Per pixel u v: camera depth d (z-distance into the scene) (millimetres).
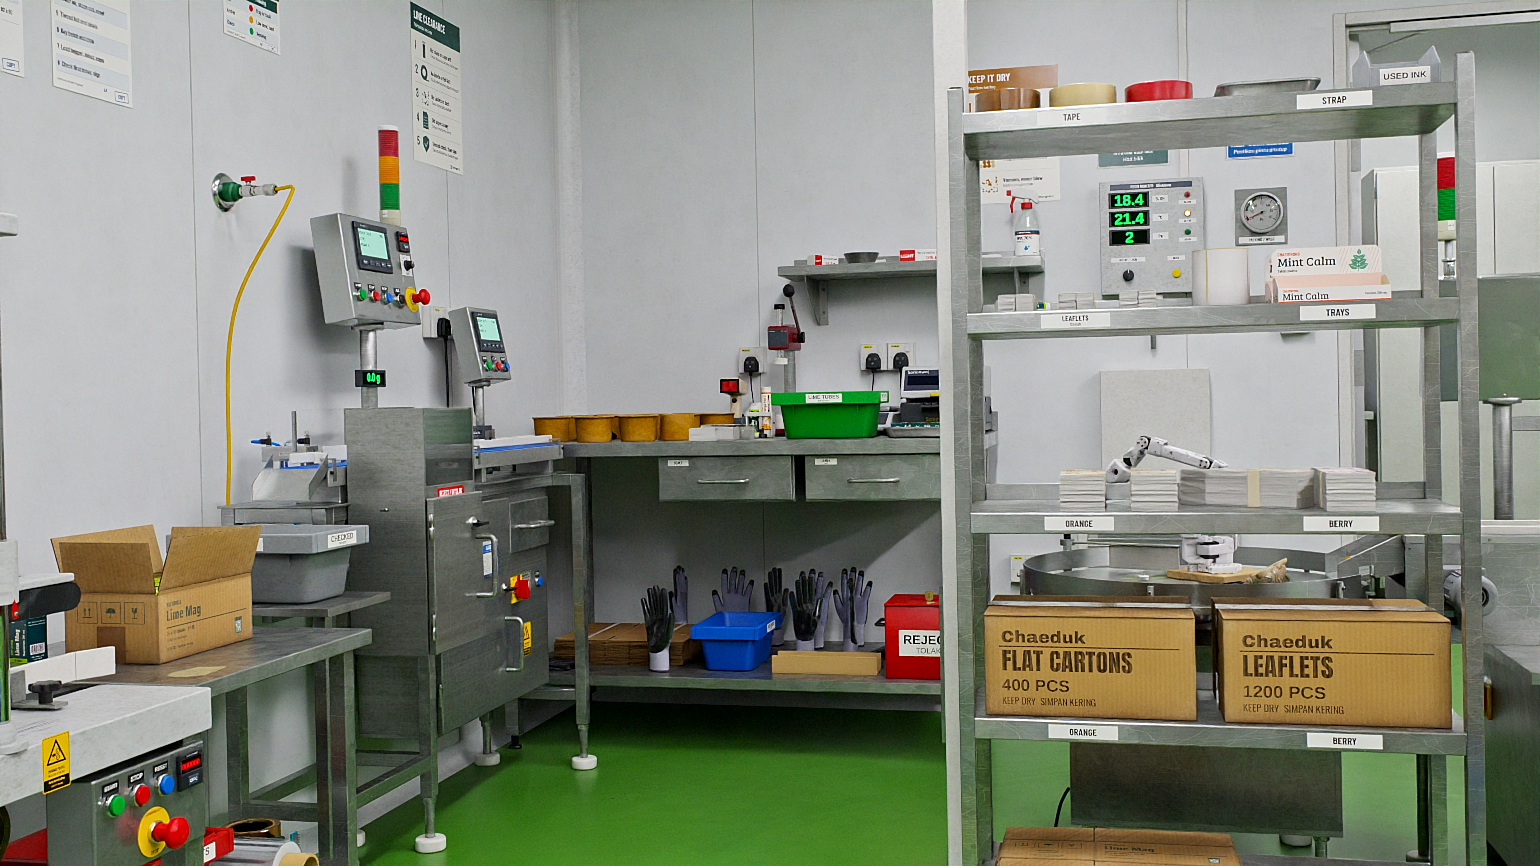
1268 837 3234
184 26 2936
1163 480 2370
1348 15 4315
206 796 2962
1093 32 4488
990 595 4491
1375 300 2262
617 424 4488
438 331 3918
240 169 3114
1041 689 2413
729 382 4545
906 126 4626
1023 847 2541
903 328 4638
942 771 3851
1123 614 2395
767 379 4743
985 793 2681
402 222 3814
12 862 2096
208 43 3012
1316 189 4347
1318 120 2347
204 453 2974
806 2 4694
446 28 4081
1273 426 4385
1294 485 2356
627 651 4277
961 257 2401
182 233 2917
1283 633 2322
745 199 4751
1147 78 4453
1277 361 4380
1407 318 2251
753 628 4097
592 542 4800
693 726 4439
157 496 2827
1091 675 2393
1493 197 6312
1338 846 3162
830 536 4703
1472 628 2231
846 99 4669
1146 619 2372
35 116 2527
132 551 2171
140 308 2788
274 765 3199
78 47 2632
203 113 2991
